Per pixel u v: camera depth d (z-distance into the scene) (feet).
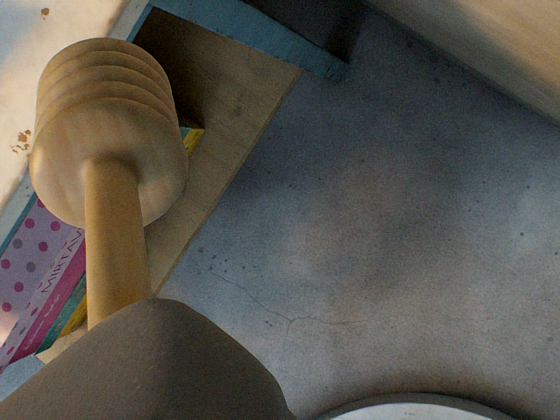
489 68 2.809
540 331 3.576
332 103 3.692
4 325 2.508
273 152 3.769
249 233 3.824
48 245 2.457
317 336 3.791
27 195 1.359
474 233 3.602
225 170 3.005
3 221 1.343
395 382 3.729
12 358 2.693
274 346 3.840
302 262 3.780
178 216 3.058
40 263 2.467
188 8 1.722
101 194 0.328
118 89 0.365
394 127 3.641
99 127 0.348
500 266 3.589
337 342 3.773
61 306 2.805
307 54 2.855
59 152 0.350
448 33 2.543
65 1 1.260
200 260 3.887
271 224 3.798
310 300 3.785
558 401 3.583
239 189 3.818
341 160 3.704
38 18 1.272
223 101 2.986
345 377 3.778
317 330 3.789
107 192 0.328
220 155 3.005
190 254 3.895
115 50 0.409
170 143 0.360
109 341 0.168
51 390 0.172
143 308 0.169
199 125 3.006
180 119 2.892
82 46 0.407
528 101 3.121
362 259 3.718
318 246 3.757
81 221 0.371
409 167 3.640
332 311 3.767
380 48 3.628
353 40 3.651
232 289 3.863
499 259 3.588
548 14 1.335
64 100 0.362
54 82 0.394
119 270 0.285
